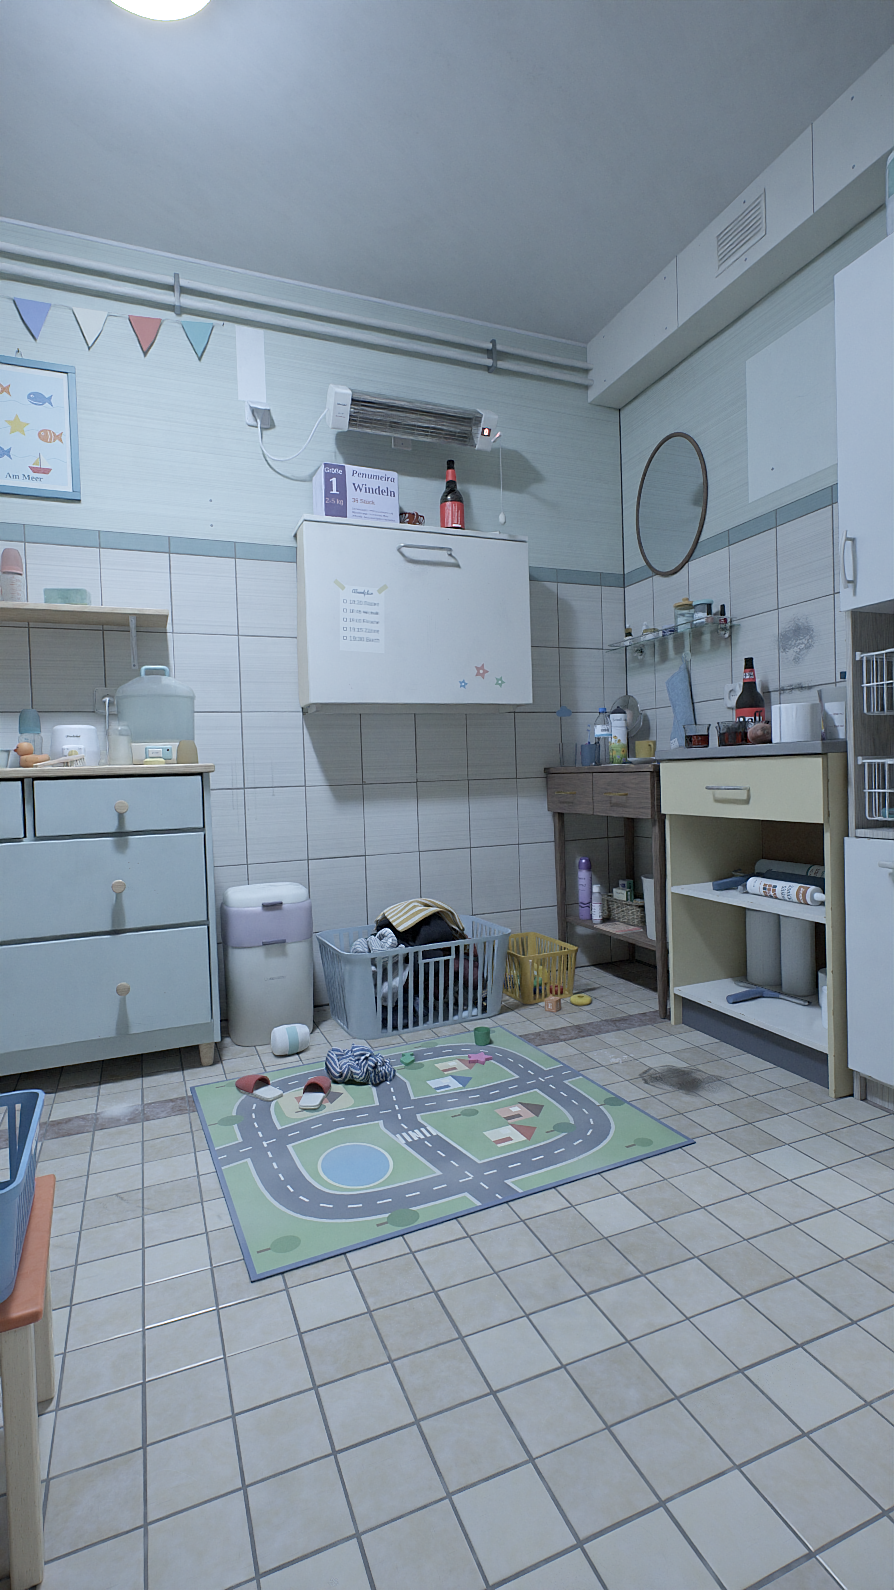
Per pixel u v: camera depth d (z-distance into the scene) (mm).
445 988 2463
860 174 1855
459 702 2579
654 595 2881
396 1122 1708
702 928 2335
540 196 2197
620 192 2192
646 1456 868
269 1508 821
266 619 2515
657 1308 1104
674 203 2242
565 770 2768
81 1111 1829
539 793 2918
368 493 2469
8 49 1708
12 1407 738
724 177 2148
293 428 2541
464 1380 985
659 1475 845
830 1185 1408
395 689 2490
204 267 2427
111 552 2333
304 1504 824
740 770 1978
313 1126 1702
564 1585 734
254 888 2297
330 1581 745
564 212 2264
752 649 2435
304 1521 805
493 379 2822
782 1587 726
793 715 1845
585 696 2992
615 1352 1024
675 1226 1299
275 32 1688
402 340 2684
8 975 1873
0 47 1702
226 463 2460
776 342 2296
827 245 2108
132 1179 1509
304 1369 1012
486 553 2610
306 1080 1960
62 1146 1655
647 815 2333
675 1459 863
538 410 2896
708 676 2627
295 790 2559
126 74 1777
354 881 2641
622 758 2817
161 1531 800
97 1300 1160
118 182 2096
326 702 2404
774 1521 789
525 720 2891
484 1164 1514
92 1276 1216
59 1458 890
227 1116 1766
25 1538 744
